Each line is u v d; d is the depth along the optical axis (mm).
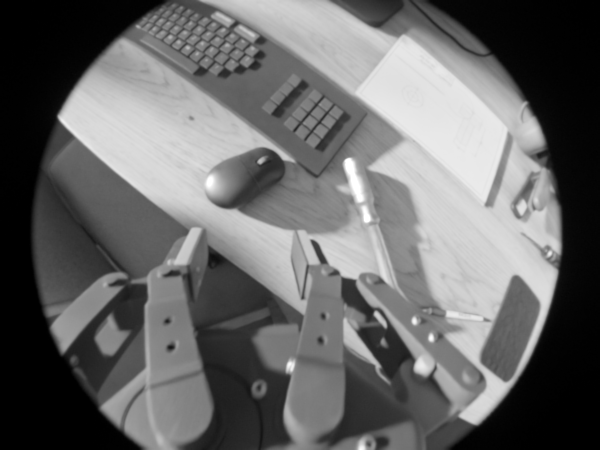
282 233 313
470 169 381
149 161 292
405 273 339
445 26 450
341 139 330
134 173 287
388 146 362
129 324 81
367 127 360
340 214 332
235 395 51
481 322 355
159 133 299
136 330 84
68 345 51
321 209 327
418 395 60
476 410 334
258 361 60
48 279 288
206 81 309
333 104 332
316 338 62
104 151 282
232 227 302
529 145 407
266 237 308
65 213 454
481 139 398
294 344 66
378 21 386
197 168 303
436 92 391
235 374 56
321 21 376
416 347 69
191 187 298
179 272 87
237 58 313
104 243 515
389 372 81
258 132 323
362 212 320
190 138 306
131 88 299
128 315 79
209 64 307
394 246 341
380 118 367
